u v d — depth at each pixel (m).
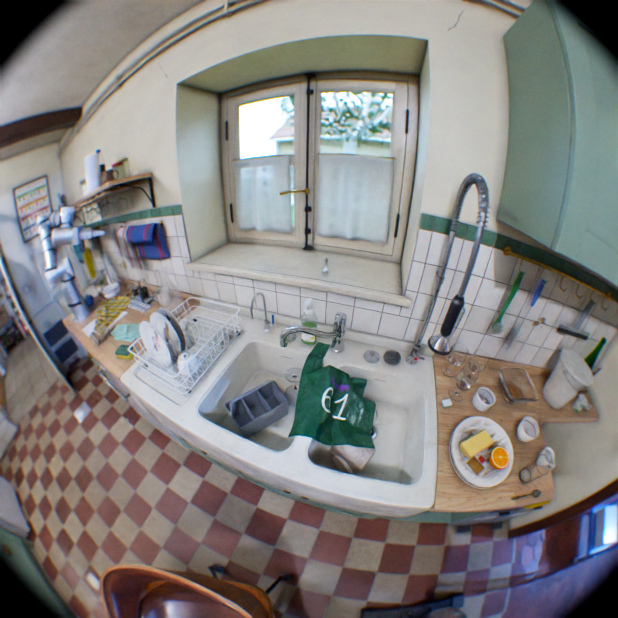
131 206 0.963
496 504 0.330
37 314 1.116
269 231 1.157
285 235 1.141
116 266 1.337
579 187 0.162
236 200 1.097
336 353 0.874
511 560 0.398
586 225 0.190
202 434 0.562
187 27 0.313
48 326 1.283
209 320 1.057
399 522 0.887
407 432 0.727
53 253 0.737
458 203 0.484
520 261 0.532
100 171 0.719
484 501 0.352
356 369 0.823
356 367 0.819
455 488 0.411
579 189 0.164
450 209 0.561
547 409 0.535
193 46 0.390
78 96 0.433
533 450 0.424
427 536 0.772
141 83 0.505
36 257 1.010
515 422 0.536
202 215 1.005
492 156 0.414
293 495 0.848
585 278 0.413
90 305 1.112
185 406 0.636
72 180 1.030
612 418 0.284
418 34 0.255
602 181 0.119
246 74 0.589
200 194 0.944
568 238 0.224
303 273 0.899
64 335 1.455
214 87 0.660
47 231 0.683
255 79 0.654
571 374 0.443
